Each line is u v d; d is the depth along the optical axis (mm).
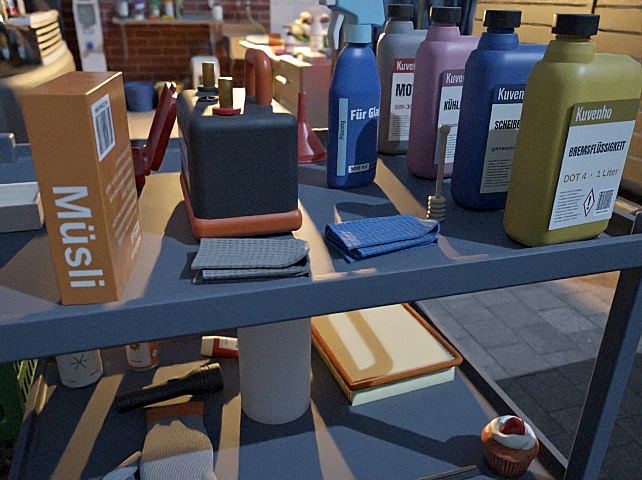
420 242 558
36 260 524
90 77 456
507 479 749
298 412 845
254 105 572
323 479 742
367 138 718
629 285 586
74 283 443
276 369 793
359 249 533
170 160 843
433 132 741
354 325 1016
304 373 827
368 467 763
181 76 5671
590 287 2305
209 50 5653
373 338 970
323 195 711
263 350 780
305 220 631
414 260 541
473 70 612
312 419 847
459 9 696
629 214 608
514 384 1716
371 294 472
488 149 627
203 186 538
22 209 576
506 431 738
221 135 523
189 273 507
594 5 3279
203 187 539
